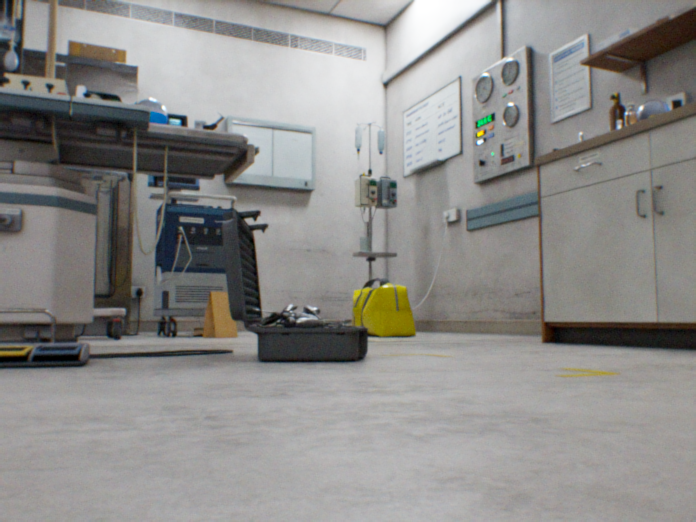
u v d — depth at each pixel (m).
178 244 3.949
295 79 5.574
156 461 0.512
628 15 3.320
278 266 5.364
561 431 0.648
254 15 5.468
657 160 2.429
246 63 5.402
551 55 3.838
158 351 2.070
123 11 5.036
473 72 4.619
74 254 2.047
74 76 4.357
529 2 4.065
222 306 3.788
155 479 0.455
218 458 0.523
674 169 2.358
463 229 4.663
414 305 5.293
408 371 1.382
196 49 5.235
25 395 0.951
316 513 0.375
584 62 3.211
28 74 4.240
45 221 1.968
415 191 5.348
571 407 0.822
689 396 0.938
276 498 0.407
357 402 0.872
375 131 5.856
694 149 2.285
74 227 2.051
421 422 0.704
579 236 2.791
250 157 2.370
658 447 0.567
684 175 2.319
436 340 3.337
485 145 4.369
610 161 2.644
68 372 1.357
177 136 2.220
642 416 0.747
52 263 1.968
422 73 5.312
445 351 2.222
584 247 2.762
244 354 2.037
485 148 4.368
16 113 1.920
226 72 5.323
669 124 2.386
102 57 4.486
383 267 5.770
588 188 2.753
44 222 1.967
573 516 0.370
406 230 5.469
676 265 2.336
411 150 5.418
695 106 2.265
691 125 2.300
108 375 1.286
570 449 0.559
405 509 0.383
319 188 5.579
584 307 2.749
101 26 4.943
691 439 0.605
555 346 2.619
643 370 1.408
